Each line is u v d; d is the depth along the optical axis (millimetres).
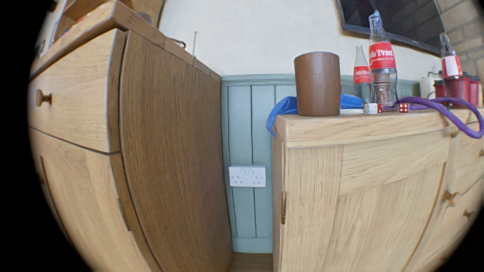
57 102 114
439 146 156
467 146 154
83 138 112
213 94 489
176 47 257
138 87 166
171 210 208
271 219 578
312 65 184
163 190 200
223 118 588
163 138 222
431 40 520
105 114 113
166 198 203
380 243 162
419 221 161
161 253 144
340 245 163
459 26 402
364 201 164
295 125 145
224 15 603
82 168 111
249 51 599
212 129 472
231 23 602
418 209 162
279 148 215
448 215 151
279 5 602
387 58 217
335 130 144
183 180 269
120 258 116
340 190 157
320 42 597
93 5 544
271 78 574
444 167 158
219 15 604
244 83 584
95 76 113
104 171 111
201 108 391
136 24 145
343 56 595
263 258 530
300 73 198
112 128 121
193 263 218
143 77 175
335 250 163
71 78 114
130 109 151
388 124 144
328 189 158
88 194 119
